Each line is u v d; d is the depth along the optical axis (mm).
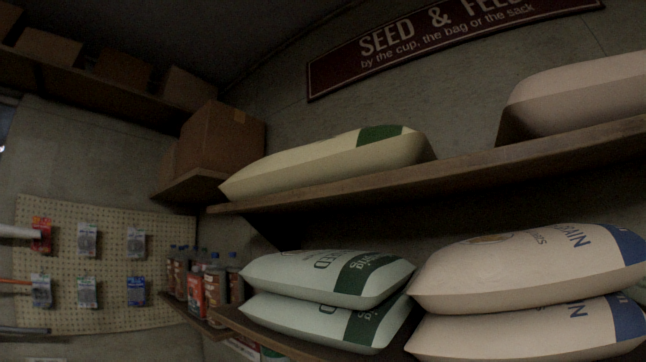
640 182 174
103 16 575
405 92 561
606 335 85
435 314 256
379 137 305
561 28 297
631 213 183
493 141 408
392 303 356
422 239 474
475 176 243
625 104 108
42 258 492
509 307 178
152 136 1039
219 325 575
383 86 606
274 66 974
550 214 309
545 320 151
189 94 992
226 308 511
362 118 633
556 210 302
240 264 866
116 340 658
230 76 1143
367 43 650
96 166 779
